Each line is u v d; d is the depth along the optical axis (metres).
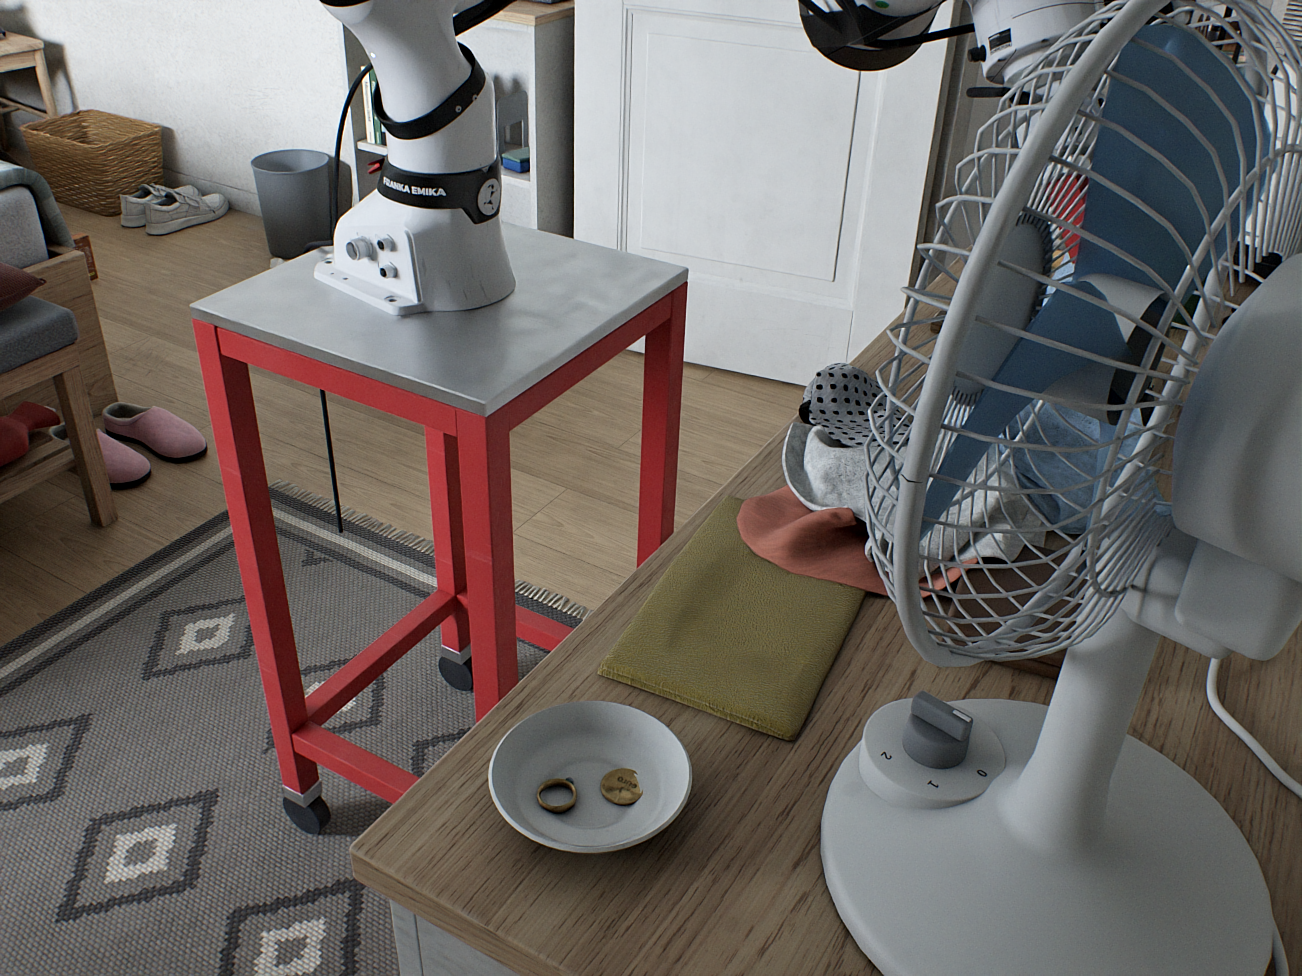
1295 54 0.374
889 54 0.843
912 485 0.346
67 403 2.090
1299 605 0.401
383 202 1.181
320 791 1.601
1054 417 0.824
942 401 0.333
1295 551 0.361
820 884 0.542
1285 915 0.533
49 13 3.779
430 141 1.117
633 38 2.539
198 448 2.442
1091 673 0.469
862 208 2.544
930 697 0.561
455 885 0.534
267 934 1.487
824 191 2.554
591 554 2.221
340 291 1.232
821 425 0.851
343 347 1.121
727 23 2.447
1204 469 0.367
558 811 0.563
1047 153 0.320
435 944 0.576
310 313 1.184
